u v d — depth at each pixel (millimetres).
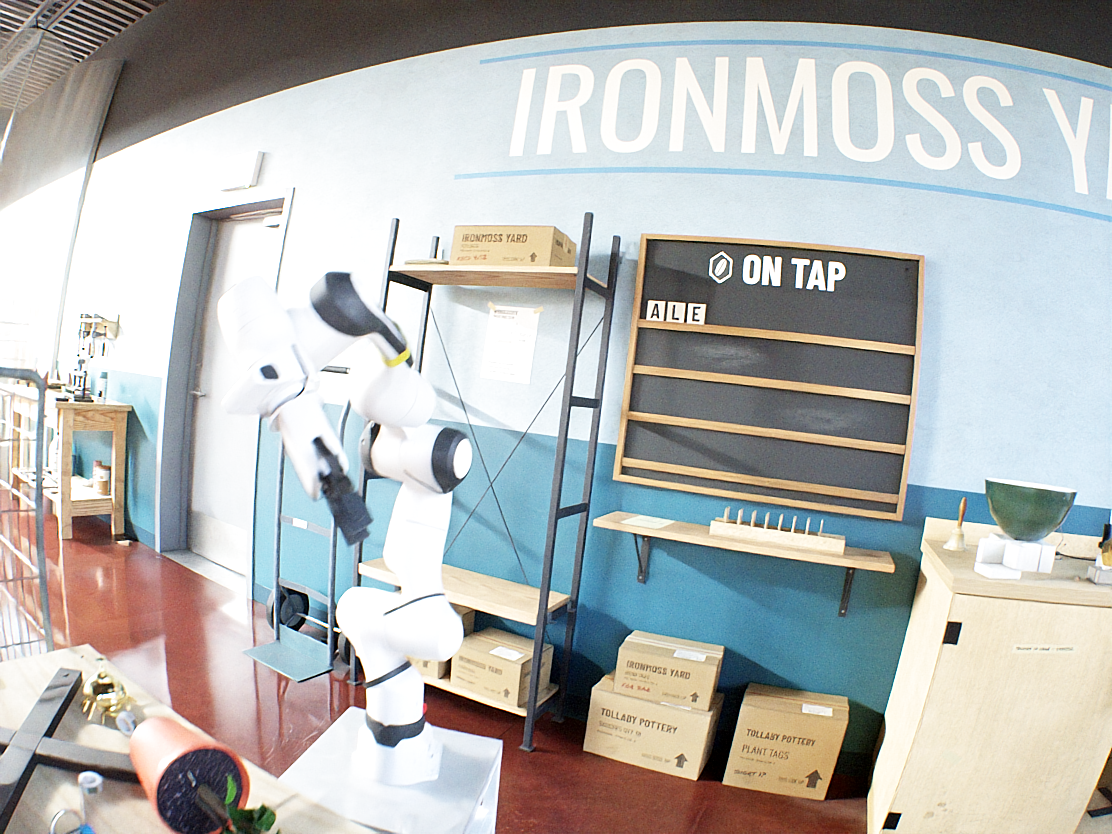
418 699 1170
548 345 2455
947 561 1547
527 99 2521
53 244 4371
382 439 1165
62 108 4691
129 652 2094
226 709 1920
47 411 3186
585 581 2378
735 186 2197
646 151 2324
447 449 1135
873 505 1989
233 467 3410
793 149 2116
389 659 1174
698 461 2219
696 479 2220
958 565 1497
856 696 1986
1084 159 1679
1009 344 1826
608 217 2376
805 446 2083
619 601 2326
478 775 1221
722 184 2215
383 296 2344
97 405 3315
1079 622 1212
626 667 2074
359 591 1189
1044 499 1379
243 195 3189
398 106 2782
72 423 3185
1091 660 1187
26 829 459
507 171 2543
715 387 2203
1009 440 1822
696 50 2251
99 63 4382
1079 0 1607
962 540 1728
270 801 740
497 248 2200
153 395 3472
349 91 2915
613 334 2360
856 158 2029
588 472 2319
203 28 3582
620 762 2060
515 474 2494
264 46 3243
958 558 1596
